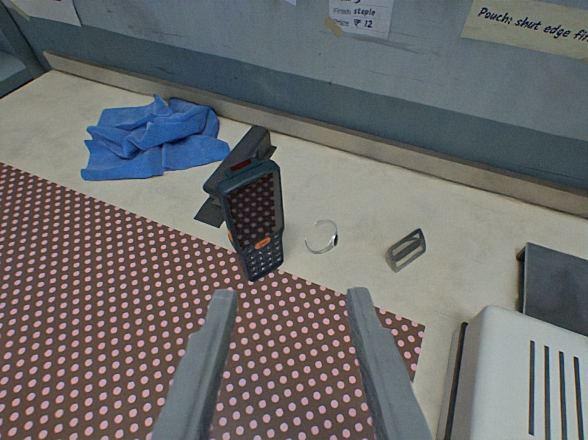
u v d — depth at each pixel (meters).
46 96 0.751
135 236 0.520
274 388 0.390
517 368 0.303
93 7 0.657
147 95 0.755
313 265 0.491
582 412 0.283
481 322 0.340
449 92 0.505
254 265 0.443
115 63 0.748
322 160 0.628
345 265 0.492
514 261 0.497
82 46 0.750
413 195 0.575
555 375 0.300
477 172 0.565
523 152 0.528
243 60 0.609
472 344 0.343
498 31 0.426
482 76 0.472
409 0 0.440
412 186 0.588
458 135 0.550
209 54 0.629
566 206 0.546
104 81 0.779
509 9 0.406
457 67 0.476
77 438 0.361
